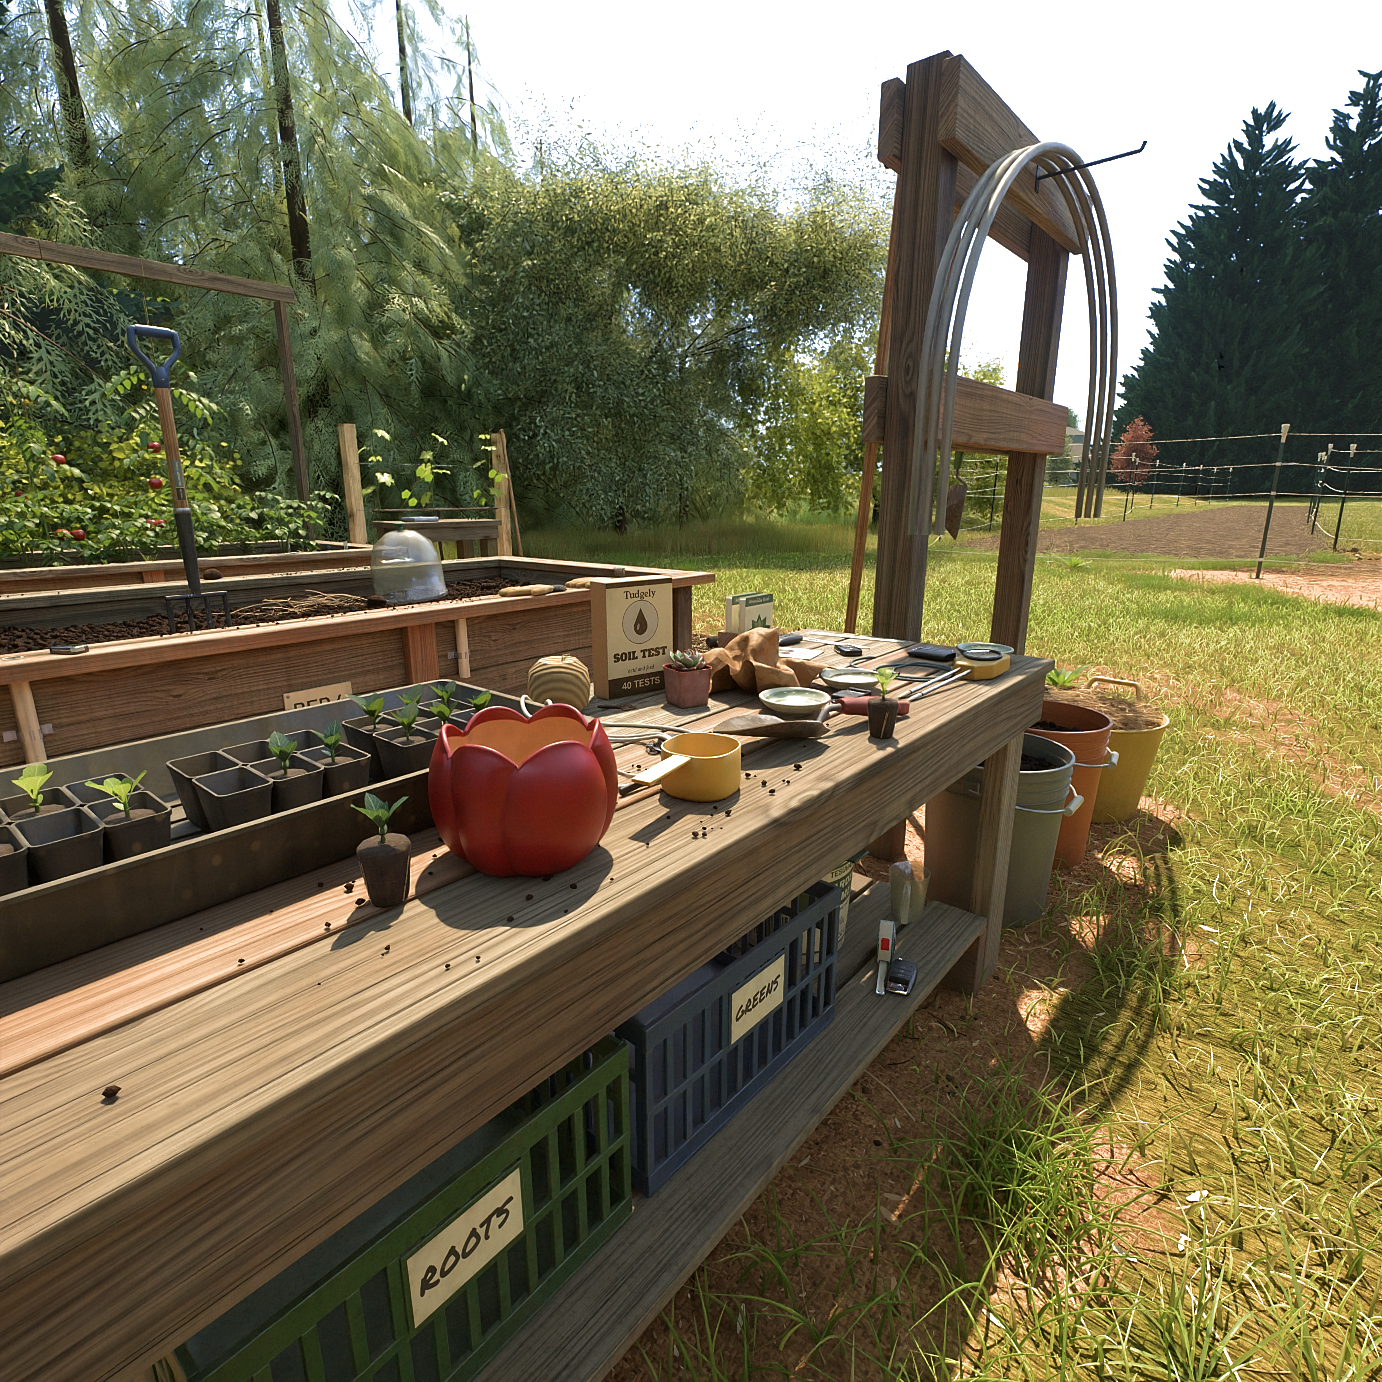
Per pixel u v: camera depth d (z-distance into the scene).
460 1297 0.745
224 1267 0.383
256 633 1.822
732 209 10.306
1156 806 2.281
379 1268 0.579
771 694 1.074
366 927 0.532
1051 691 2.384
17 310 7.929
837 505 16.336
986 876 1.403
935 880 1.720
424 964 0.491
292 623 1.947
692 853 0.640
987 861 1.396
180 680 1.797
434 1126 0.471
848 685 1.121
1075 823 1.872
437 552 8.323
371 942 0.515
